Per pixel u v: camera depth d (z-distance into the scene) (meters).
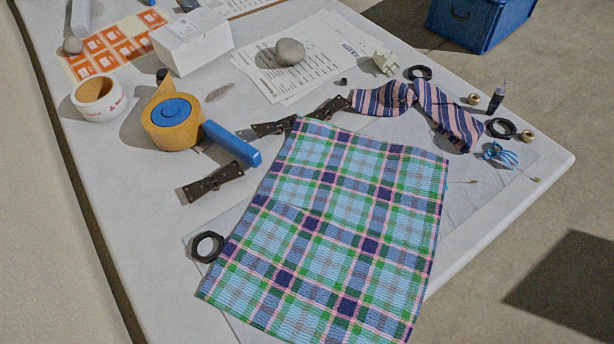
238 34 0.879
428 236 0.531
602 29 2.008
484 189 0.576
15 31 0.967
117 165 0.652
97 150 0.677
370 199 0.574
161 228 0.569
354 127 0.675
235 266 0.518
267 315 0.476
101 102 0.689
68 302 0.385
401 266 0.506
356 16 0.897
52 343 0.313
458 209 0.558
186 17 0.809
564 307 1.136
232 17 0.921
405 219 0.549
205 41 0.780
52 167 0.613
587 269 1.205
